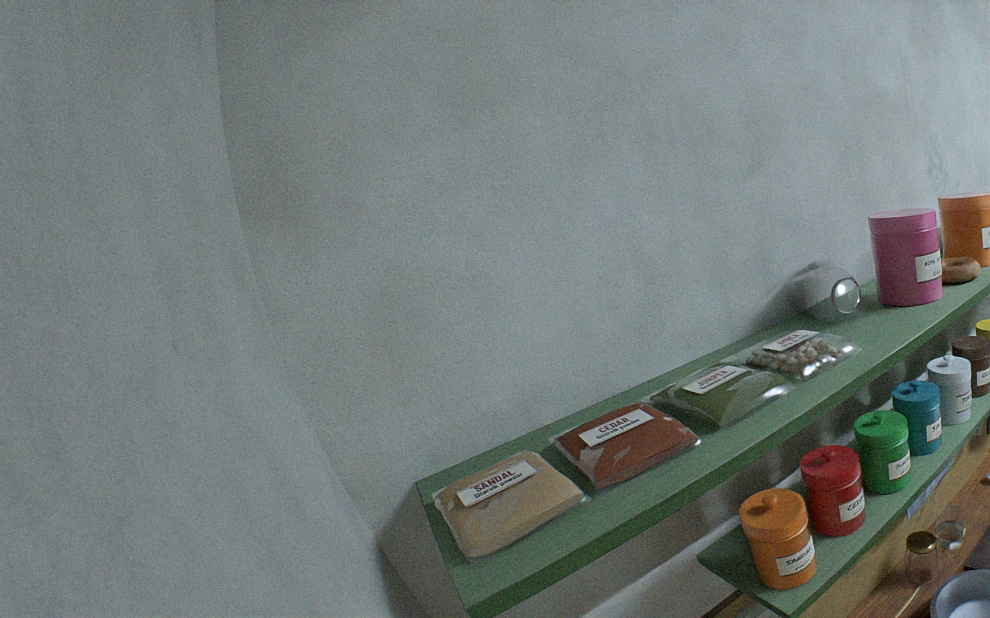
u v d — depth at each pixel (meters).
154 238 0.128
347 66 0.336
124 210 0.103
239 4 0.245
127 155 0.107
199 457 0.122
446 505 0.338
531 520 0.327
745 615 0.760
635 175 0.586
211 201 0.217
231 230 0.256
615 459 0.395
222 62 0.248
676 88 0.614
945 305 0.738
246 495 0.152
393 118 0.378
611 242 0.571
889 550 1.142
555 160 0.509
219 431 0.150
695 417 0.499
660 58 0.591
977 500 1.364
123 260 0.099
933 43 1.122
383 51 0.358
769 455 0.796
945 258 0.981
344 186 0.354
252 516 0.149
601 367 0.572
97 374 0.071
